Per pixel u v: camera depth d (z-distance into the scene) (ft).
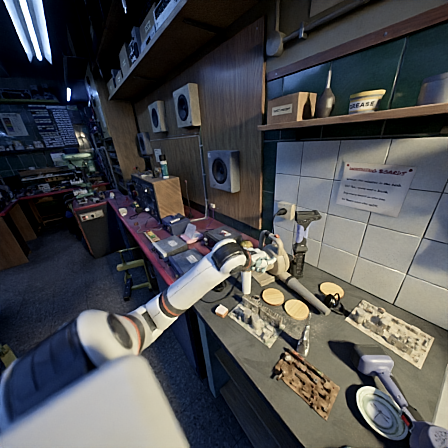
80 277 7.906
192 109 4.239
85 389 0.365
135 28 4.021
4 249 8.661
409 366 1.793
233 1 2.557
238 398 3.727
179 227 4.643
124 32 4.895
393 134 1.950
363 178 2.251
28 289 7.462
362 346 1.773
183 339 4.131
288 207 3.137
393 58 1.794
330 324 2.235
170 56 4.068
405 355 1.871
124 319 0.919
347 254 2.687
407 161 1.918
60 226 13.334
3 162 12.370
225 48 3.243
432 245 1.957
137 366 0.408
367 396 1.592
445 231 1.853
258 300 2.613
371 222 2.332
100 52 5.833
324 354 1.944
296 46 2.421
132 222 5.686
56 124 13.300
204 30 3.190
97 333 0.630
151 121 6.265
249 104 3.195
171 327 5.052
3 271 8.743
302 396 1.643
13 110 11.965
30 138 12.762
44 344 0.613
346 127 2.255
